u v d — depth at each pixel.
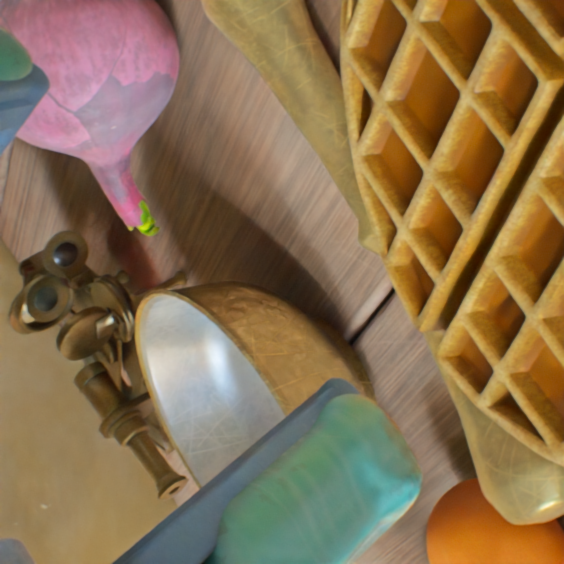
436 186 0.382
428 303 0.393
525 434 0.367
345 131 0.473
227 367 0.632
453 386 0.466
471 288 0.376
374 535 0.138
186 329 0.616
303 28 0.477
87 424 0.854
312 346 0.547
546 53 0.347
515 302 0.371
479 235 0.375
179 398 0.632
